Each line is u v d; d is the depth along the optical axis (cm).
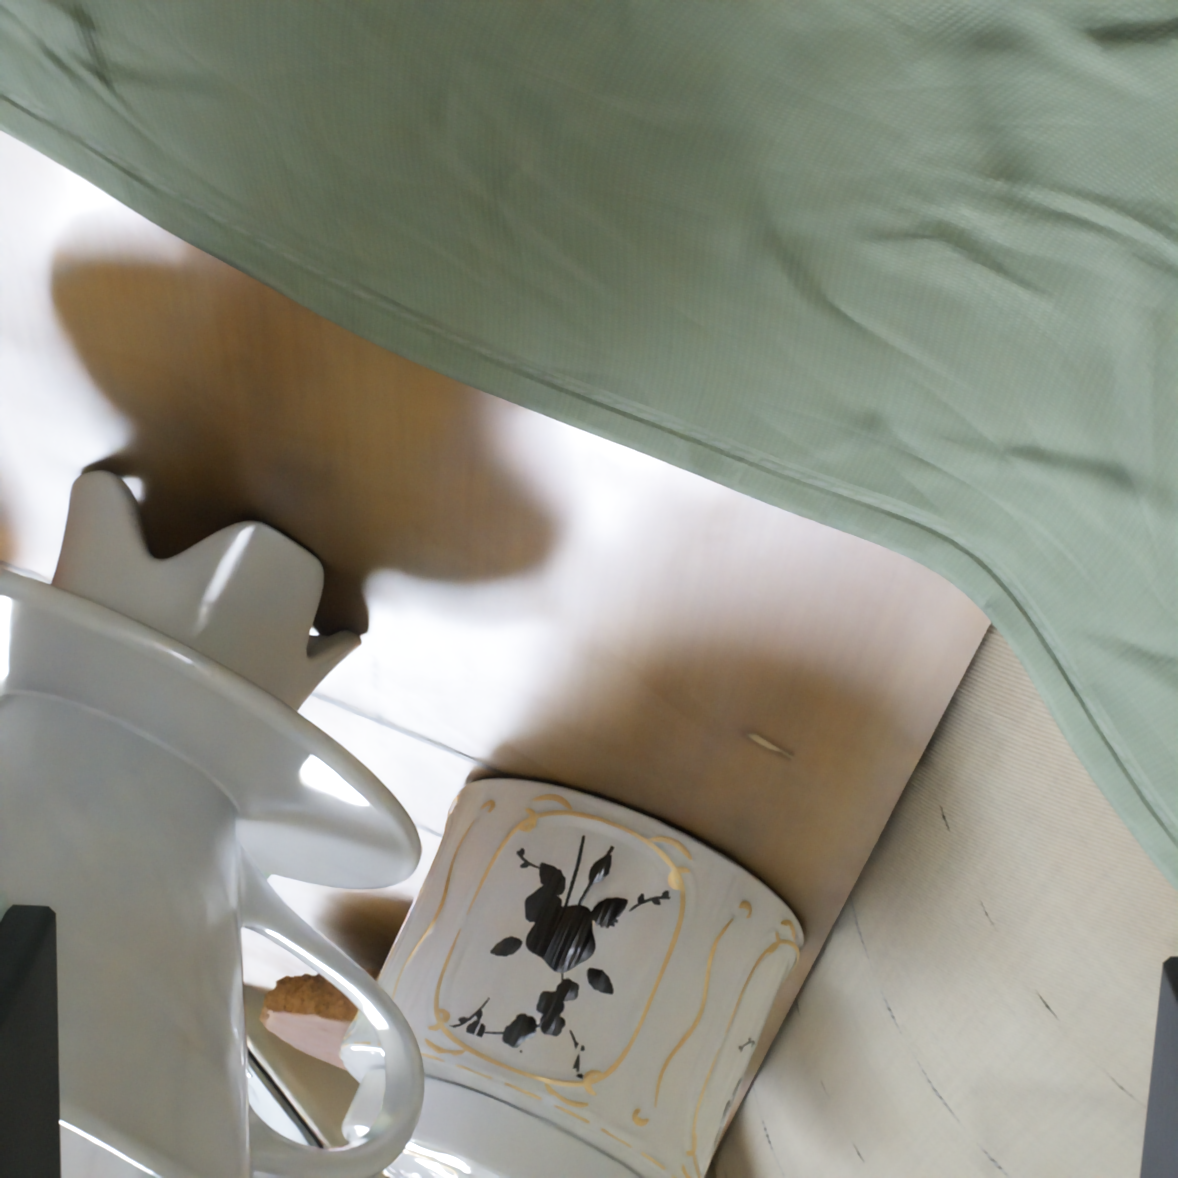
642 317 37.2
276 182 37.9
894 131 31.0
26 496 53.8
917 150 31.1
